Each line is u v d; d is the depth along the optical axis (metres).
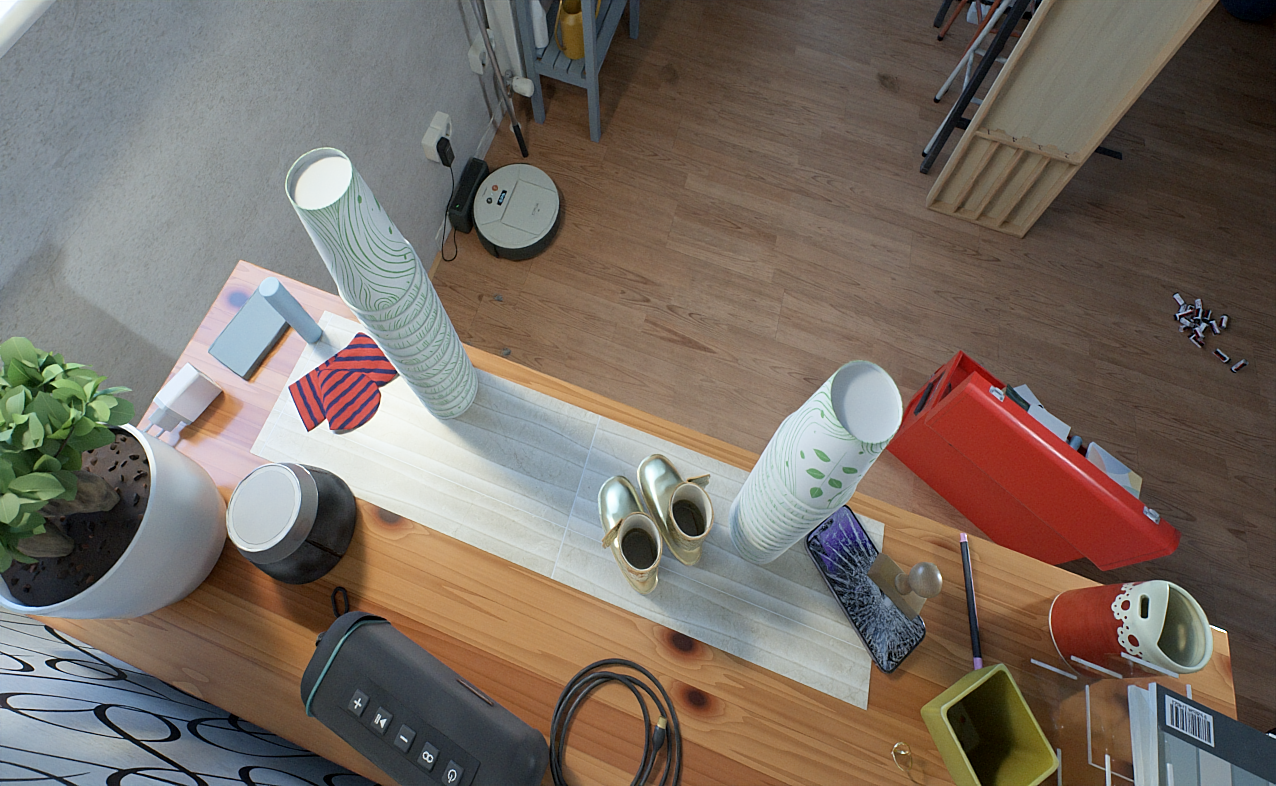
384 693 0.506
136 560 0.513
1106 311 1.946
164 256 1.002
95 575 0.503
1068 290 1.973
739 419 1.761
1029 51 1.628
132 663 0.602
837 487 0.413
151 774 0.480
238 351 0.724
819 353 1.854
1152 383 1.851
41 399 0.399
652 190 2.075
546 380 0.734
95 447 0.422
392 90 1.507
